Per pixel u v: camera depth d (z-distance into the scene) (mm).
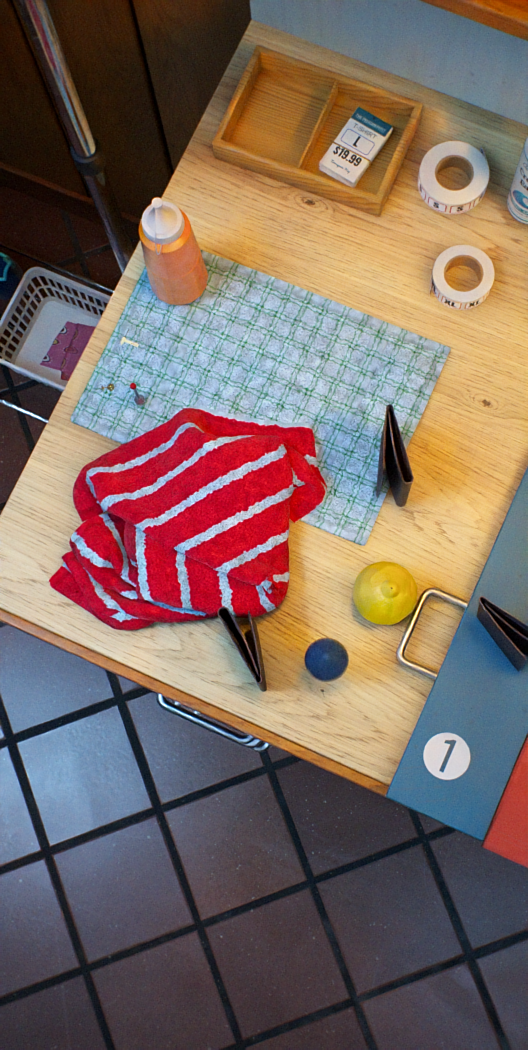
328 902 2121
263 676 1250
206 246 1405
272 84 1438
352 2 1344
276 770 2169
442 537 1328
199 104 1770
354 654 1306
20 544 1343
